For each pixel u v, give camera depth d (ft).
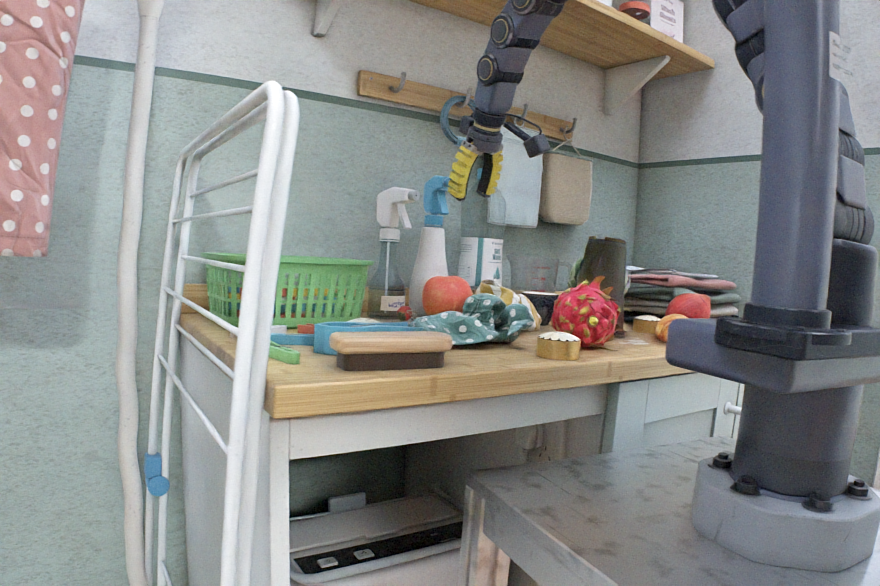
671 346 1.495
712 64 3.977
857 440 3.233
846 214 1.359
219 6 2.740
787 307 1.173
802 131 1.131
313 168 3.149
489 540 1.900
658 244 4.518
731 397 2.842
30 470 2.499
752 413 1.511
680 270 4.351
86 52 2.428
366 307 3.371
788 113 1.147
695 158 4.210
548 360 2.125
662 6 3.986
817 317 1.150
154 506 2.861
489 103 2.496
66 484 2.601
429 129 3.526
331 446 1.693
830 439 1.371
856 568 1.309
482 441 3.034
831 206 1.149
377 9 3.228
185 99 2.721
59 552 2.600
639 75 4.062
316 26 3.005
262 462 1.648
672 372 2.445
